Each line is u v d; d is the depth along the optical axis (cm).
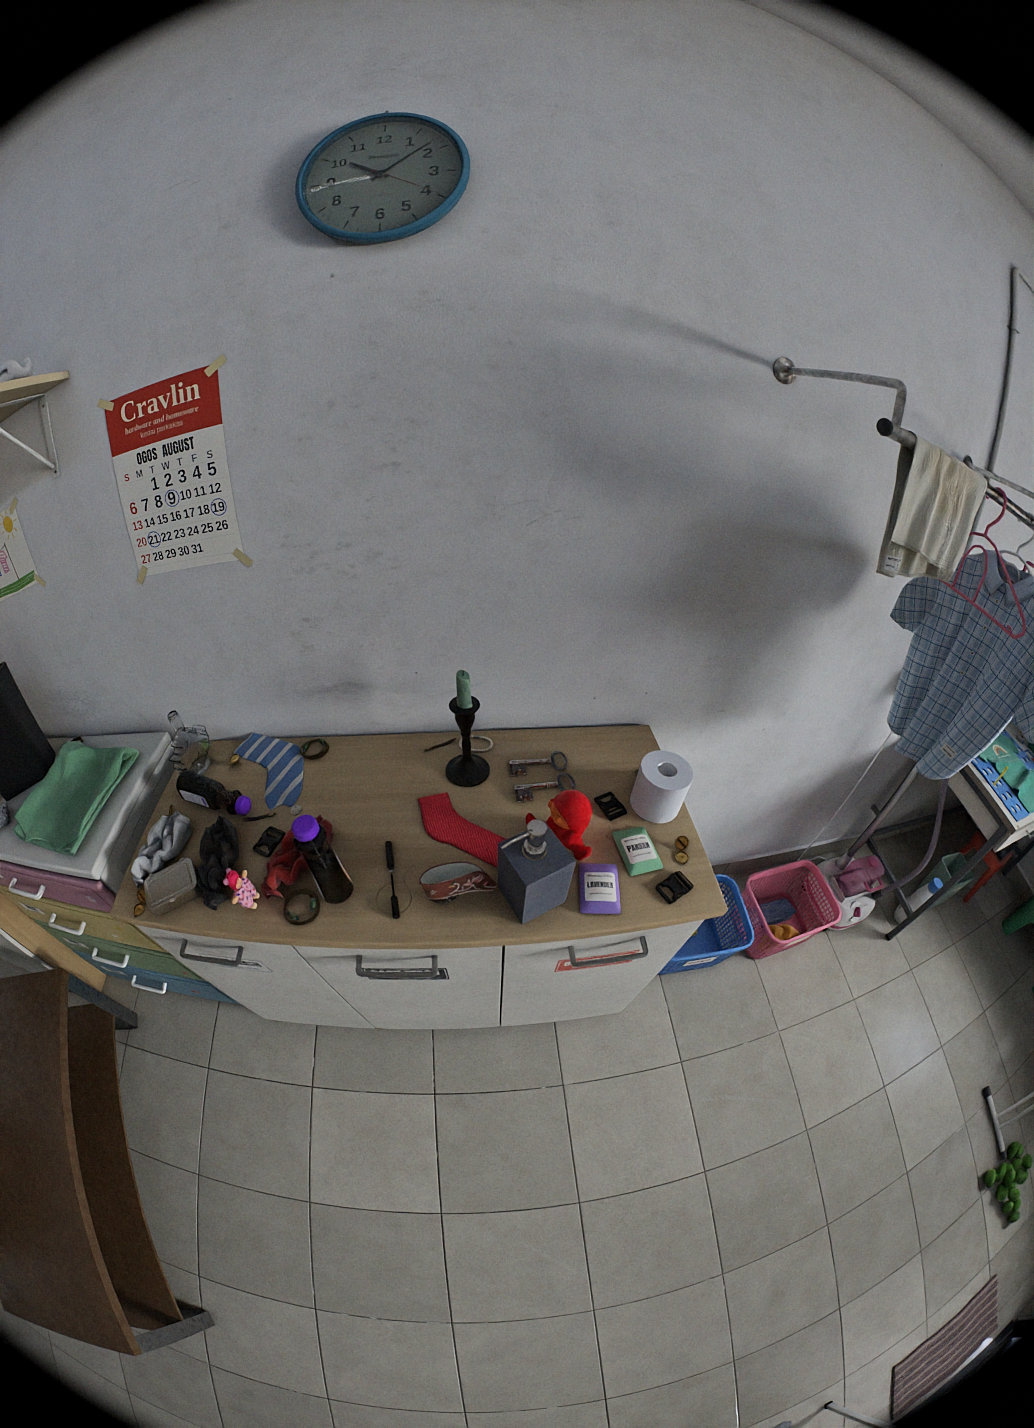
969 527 43.8
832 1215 59.8
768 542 79.1
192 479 60.0
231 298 40.3
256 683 91.2
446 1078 111.6
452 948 67.2
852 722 118.2
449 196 33.1
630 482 71.0
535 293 48.1
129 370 42.7
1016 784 94.3
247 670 88.7
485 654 92.9
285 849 72.6
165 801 82.8
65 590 66.4
